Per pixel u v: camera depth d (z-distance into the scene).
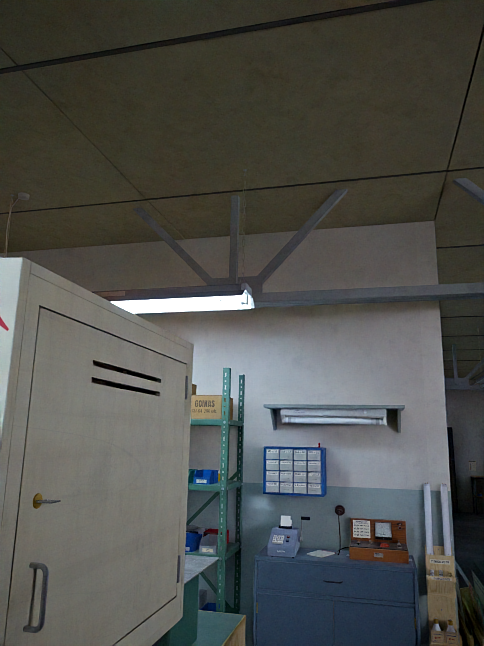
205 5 1.780
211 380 3.628
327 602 2.843
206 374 3.646
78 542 0.847
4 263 0.740
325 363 3.462
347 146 2.620
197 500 3.475
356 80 2.137
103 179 3.009
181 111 2.366
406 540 3.077
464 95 2.215
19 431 0.716
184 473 1.318
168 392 1.234
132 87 2.209
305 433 3.398
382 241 3.542
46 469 0.772
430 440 3.208
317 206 3.303
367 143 2.590
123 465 1.005
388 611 2.763
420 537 3.108
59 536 0.798
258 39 1.928
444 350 8.432
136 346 1.076
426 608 3.024
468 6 1.762
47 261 4.166
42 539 0.757
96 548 0.900
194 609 1.654
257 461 3.435
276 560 2.951
